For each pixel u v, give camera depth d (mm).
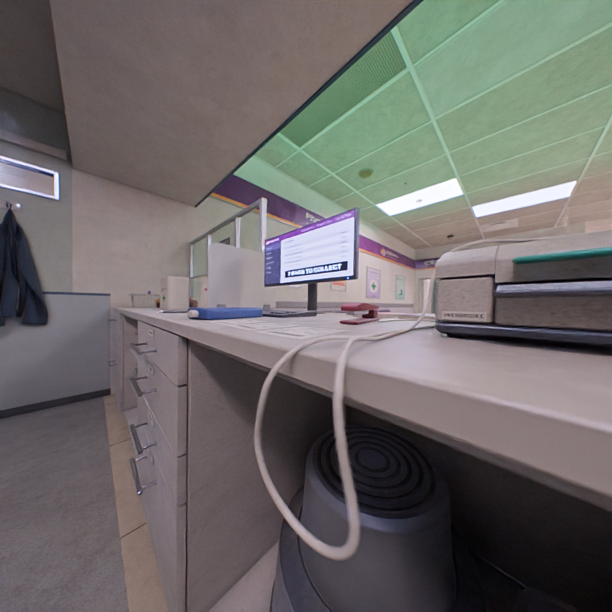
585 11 1243
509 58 1482
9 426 1220
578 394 86
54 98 1341
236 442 470
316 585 353
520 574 476
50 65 1154
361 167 2681
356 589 314
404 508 333
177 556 401
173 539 412
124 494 795
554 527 441
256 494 511
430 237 5402
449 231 4938
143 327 651
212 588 439
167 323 438
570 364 130
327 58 805
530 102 1804
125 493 799
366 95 1761
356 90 1715
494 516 506
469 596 345
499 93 1730
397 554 305
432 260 6275
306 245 787
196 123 1102
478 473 527
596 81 1631
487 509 515
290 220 2903
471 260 216
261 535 524
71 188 1482
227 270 999
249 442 493
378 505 340
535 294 154
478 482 527
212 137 1194
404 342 202
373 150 2382
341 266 676
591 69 1549
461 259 223
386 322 436
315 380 148
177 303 1041
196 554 415
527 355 153
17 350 1338
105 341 1626
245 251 1063
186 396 405
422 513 328
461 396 89
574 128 2063
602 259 160
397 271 5655
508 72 1571
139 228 1756
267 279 962
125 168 1477
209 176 1561
